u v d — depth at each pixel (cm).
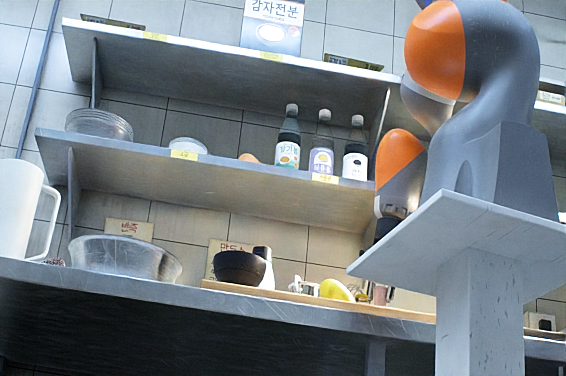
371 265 129.9
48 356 203.7
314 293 192.1
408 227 115.9
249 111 255.5
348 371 183.6
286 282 234.9
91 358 200.0
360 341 162.3
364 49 270.8
